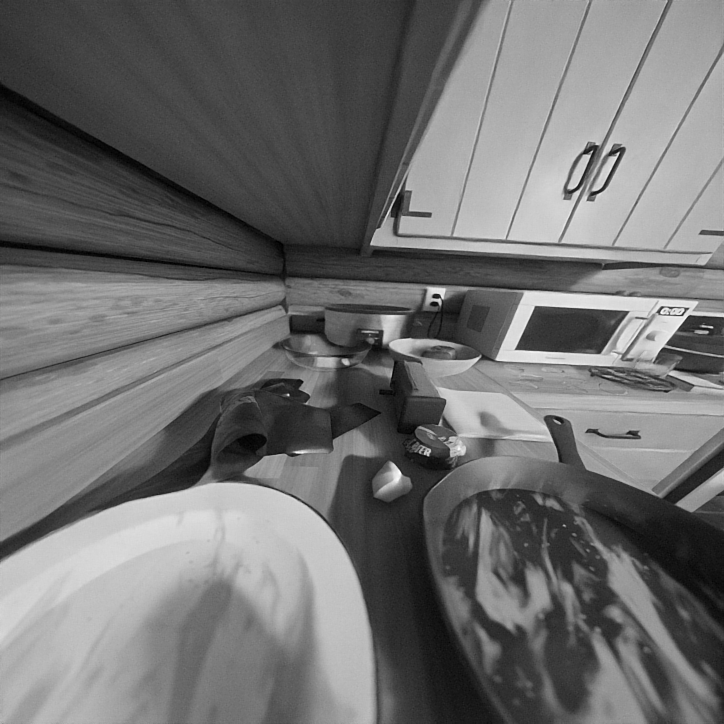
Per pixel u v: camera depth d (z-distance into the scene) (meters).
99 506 0.209
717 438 0.655
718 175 0.583
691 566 0.206
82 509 0.231
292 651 0.141
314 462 0.307
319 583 0.166
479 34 0.472
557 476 0.270
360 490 0.269
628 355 0.750
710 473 0.672
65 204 0.238
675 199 0.607
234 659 0.139
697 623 0.169
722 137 0.548
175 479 0.253
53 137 0.229
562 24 0.466
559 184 0.592
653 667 0.148
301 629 0.148
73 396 0.261
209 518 0.211
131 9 0.127
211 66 0.159
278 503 0.222
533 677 0.142
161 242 0.366
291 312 1.082
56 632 0.146
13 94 0.214
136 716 0.120
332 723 0.113
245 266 0.672
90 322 0.270
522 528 0.231
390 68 0.153
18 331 0.212
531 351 0.745
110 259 0.313
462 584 0.184
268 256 0.807
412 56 0.116
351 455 0.323
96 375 0.289
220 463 0.225
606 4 0.454
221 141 0.246
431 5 0.095
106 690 0.127
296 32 0.134
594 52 0.484
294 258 0.965
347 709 0.117
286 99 0.184
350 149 0.248
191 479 0.245
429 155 0.564
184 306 0.419
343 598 0.158
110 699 0.124
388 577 0.190
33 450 0.207
